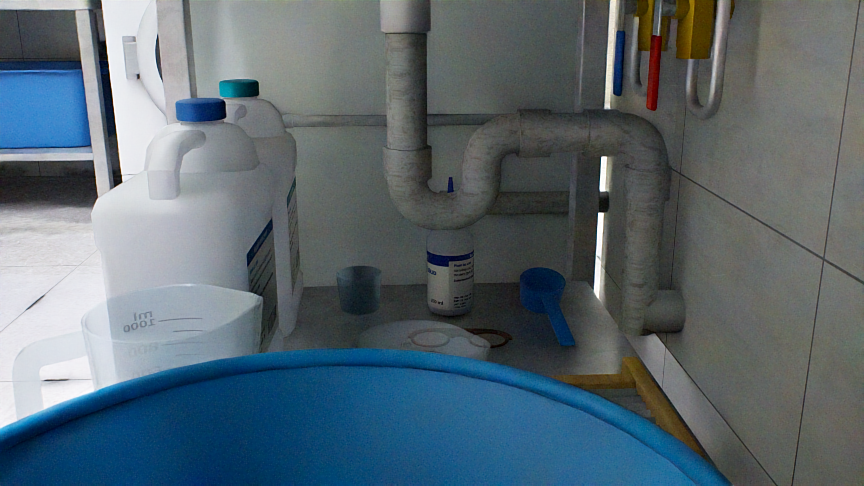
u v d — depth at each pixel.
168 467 0.489
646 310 0.855
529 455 0.484
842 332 0.557
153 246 0.682
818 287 0.587
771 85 0.655
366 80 1.122
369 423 0.520
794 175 0.620
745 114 0.704
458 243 0.984
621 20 0.842
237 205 0.690
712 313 0.785
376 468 0.522
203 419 0.499
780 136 0.641
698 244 0.818
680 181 0.867
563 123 0.799
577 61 1.078
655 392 0.763
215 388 0.501
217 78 1.111
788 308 0.633
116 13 2.081
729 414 0.749
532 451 0.483
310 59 1.110
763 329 0.677
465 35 1.112
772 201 0.656
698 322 0.822
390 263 1.199
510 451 0.491
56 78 2.236
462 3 1.100
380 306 1.047
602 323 0.990
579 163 1.096
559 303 1.027
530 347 0.922
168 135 0.714
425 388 0.513
